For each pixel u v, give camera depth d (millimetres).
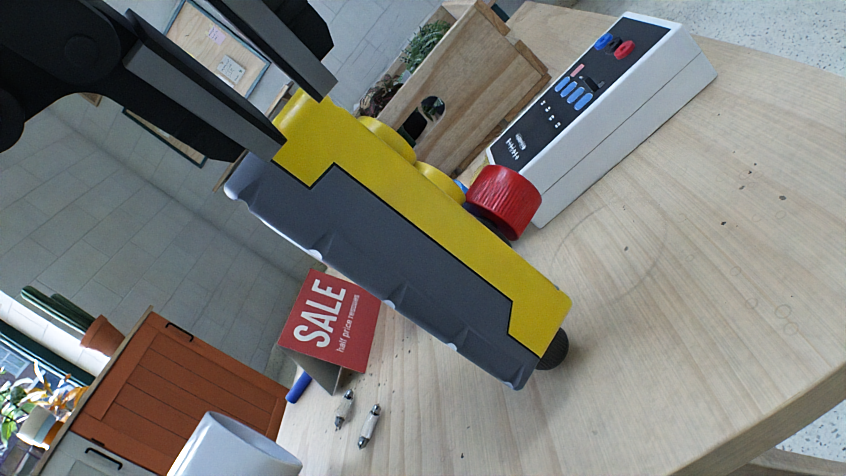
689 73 245
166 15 2549
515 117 467
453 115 463
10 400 1296
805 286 143
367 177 150
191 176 3097
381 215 153
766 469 287
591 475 168
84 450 1327
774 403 131
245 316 2925
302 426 424
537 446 198
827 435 531
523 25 676
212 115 85
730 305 164
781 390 131
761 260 163
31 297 1582
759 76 218
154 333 1810
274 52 85
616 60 268
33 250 2144
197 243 3057
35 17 57
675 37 235
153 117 82
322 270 3506
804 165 169
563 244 273
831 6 931
